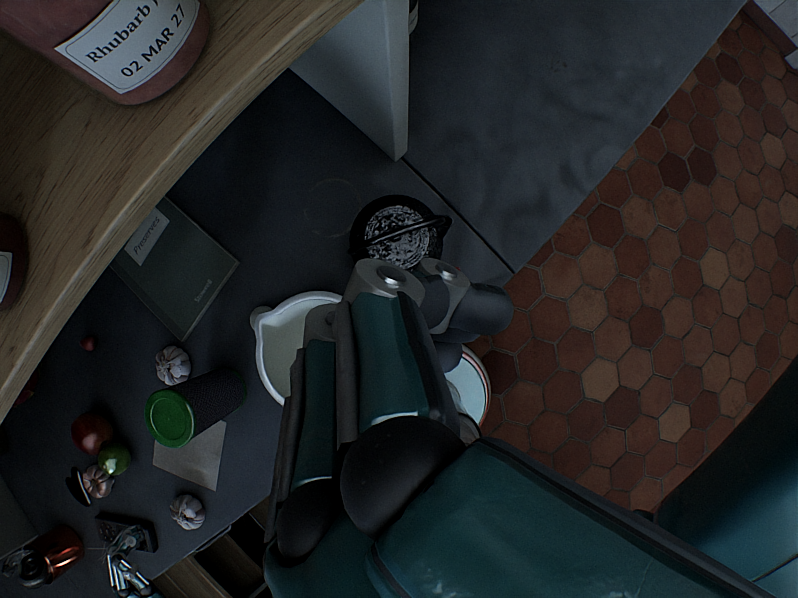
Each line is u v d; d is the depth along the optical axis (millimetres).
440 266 55
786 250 1055
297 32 183
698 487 128
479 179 489
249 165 546
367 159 516
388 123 396
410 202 457
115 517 566
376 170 514
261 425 532
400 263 441
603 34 456
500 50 486
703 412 1120
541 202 474
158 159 193
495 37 487
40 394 613
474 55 493
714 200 1133
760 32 1067
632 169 1205
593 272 1230
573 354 1236
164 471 560
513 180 481
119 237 209
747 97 1093
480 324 55
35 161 212
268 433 530
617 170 1217
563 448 1228
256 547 1421
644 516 153
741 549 90
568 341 1241
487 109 489
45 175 209
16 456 628
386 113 375
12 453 630
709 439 1108
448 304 51
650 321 1182
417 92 506
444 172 498
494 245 484
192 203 560
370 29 247
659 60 439
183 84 192
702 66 1136
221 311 547
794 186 1046
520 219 478
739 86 1100
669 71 436
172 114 192
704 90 1137
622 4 449
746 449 107
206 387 445
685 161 1161
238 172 548
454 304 53
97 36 130
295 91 537
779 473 83
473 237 489
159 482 561
